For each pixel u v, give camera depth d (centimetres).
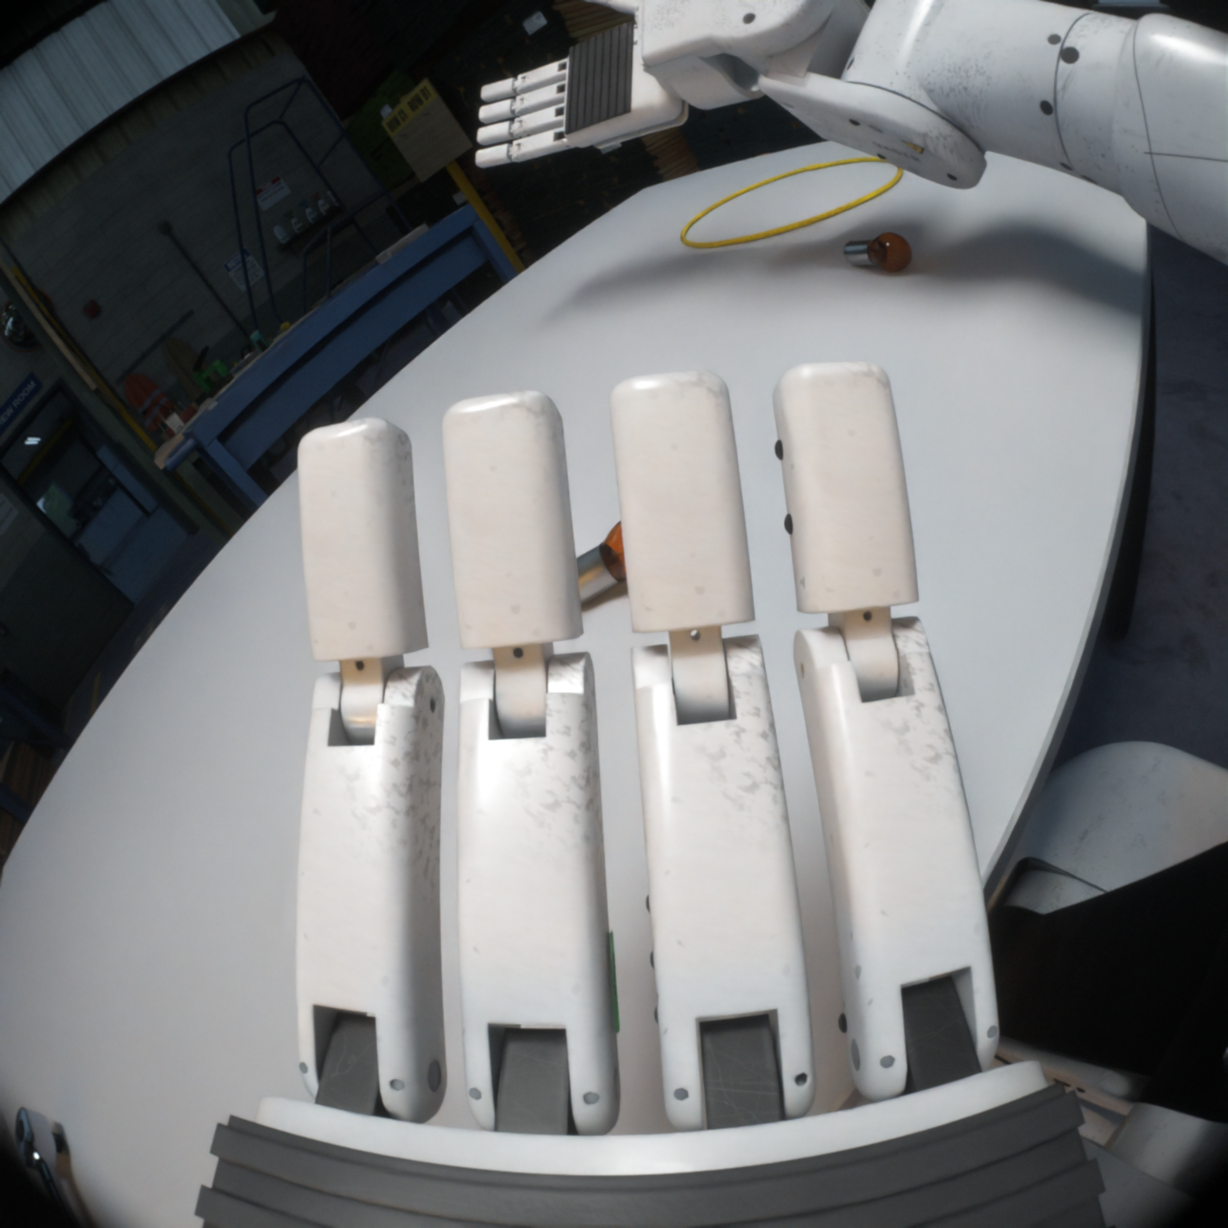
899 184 39.9
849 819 5.9
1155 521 90.8
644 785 6.3
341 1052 5.0
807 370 6.7
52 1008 21.8
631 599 7.0
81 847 32.9
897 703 6.3
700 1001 5.1
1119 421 16.2
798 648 7.5
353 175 524.0
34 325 116.5
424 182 324.6
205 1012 17.4
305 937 5.5
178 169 400.0
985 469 18.0
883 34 18.1
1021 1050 22.4
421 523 35.1
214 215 443.0
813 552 6.8
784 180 53.7
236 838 23.9
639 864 15.1
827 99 21.0
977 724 13.2
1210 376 100.5
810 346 28.1
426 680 7.4
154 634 54.9
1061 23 11.4
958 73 16.3
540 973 5.3
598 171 249.6
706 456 6.7
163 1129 13.6
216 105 397.9
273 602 39.8
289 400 116.0
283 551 46.1
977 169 20.5
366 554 6.9
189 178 411.4
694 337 34.8
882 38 18.2
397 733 6.7
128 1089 15.6
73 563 431.1
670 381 6.8
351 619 7.0
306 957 5.4
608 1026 5.3
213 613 46.5
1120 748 43.3
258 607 40.9
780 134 200.4
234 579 49.2
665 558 6.8
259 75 413.1
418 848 6.4
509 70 214.8
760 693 6.6
